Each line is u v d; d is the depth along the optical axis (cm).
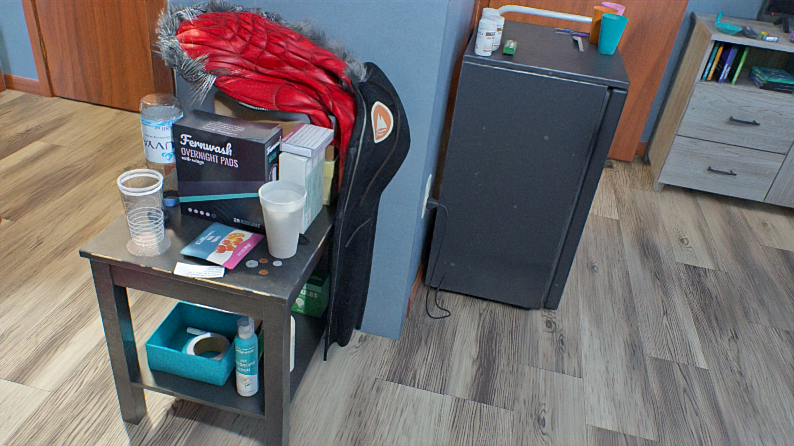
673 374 190.9
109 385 164.5
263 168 127.2
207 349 156.4
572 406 175.4
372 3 139.1
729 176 282.5
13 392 159.4
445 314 203.6
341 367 178.8
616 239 255.5
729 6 286.1
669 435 170.2
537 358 190.5
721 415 178.5
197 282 122.3
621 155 319.9
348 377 175.8
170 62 133.1
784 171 275.7
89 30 291.1
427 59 142.9
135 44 289.5
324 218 144.8
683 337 206.5
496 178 184.1
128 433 152.6
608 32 177.9
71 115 300.3
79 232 220.7
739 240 265.5
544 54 175.0
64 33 295.0
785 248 263.9
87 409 157.3
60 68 305.8
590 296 220.4
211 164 130.4
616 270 236.1
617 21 175.3
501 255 197.8
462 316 203.7
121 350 140.7
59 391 161.2
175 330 160.5
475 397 174.5
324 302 172.7
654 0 279.1
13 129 281.7
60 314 185.0
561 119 170.4
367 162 139.5
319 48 139.3
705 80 268.4
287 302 119.9
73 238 217.3
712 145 276.9
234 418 159.8
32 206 231.3
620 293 223.8
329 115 137.5
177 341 158.4
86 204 236.3
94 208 234.5
